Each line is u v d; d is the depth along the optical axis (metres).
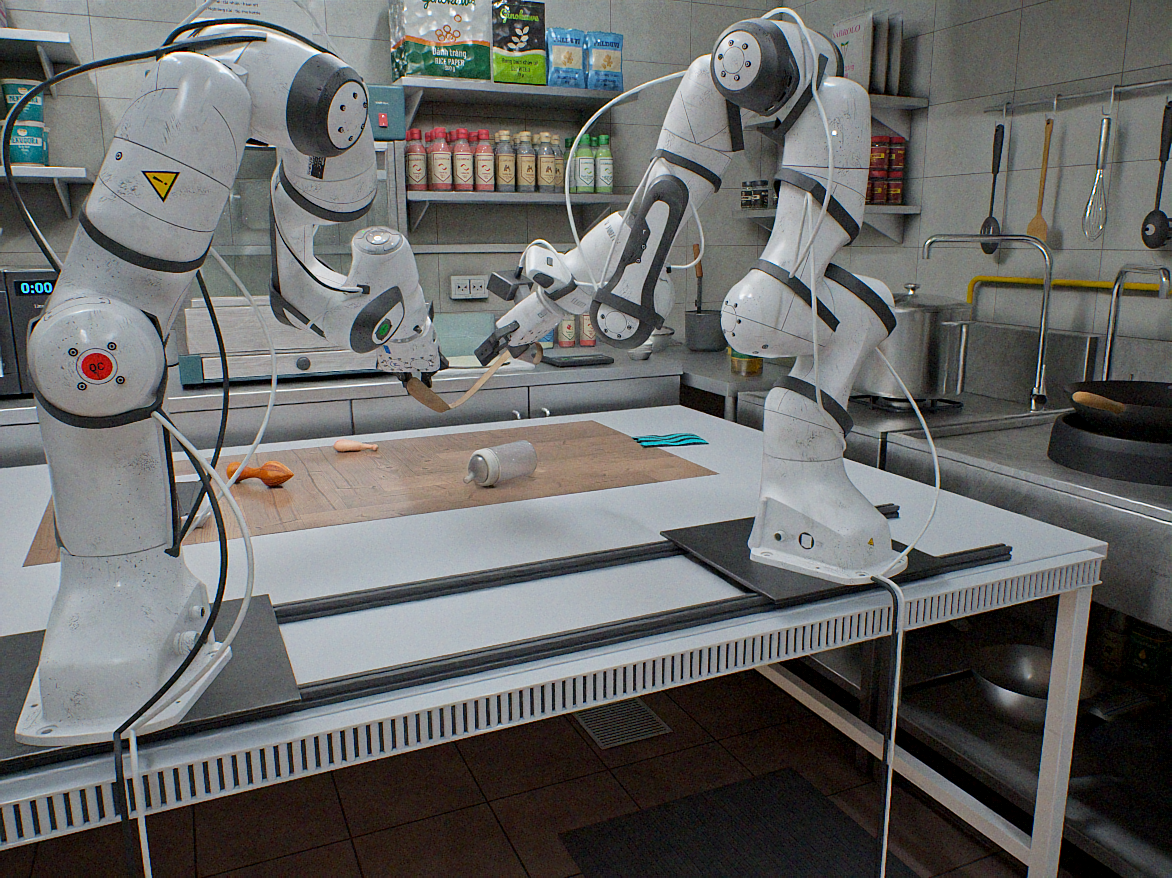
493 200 2.622
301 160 1.054
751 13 3.131
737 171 3.229
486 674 0.986
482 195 2.604
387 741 0.912
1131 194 2.090
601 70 2.698
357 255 1.263
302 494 1.674
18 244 2.382
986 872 1.797
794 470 1.231
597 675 1.006
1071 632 1.423
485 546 1.392
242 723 0.889
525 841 1.894
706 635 1.087
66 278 0.878
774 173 3.294
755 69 1.104
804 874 1.784
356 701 0.930
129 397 0.798
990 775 1.781
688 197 1.259
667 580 1.253
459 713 0.941
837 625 1.147
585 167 2.734
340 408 2.238
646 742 2.262
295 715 0.903
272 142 0.951
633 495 1.662
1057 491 1.553
